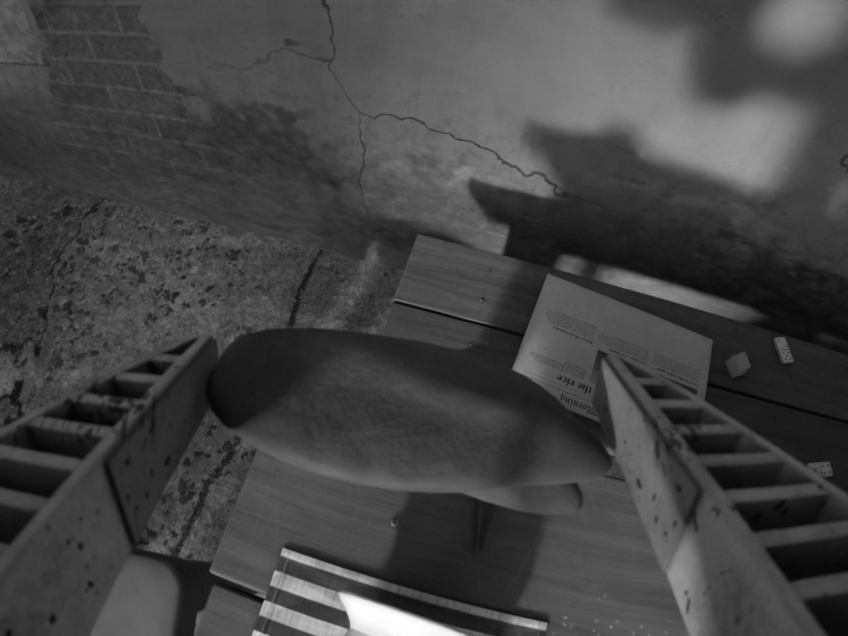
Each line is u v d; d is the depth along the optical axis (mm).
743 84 683
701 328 788
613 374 108
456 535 338
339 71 891
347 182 1136
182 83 1000
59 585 55
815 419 709
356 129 999
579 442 99
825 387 739
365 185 1129
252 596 311
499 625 306
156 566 562
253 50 892
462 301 793
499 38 758
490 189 1038
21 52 1009
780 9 568
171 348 106
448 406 99
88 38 936
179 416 95
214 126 1089
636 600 316
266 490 347
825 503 67
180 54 933
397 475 93
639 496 90
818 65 608
